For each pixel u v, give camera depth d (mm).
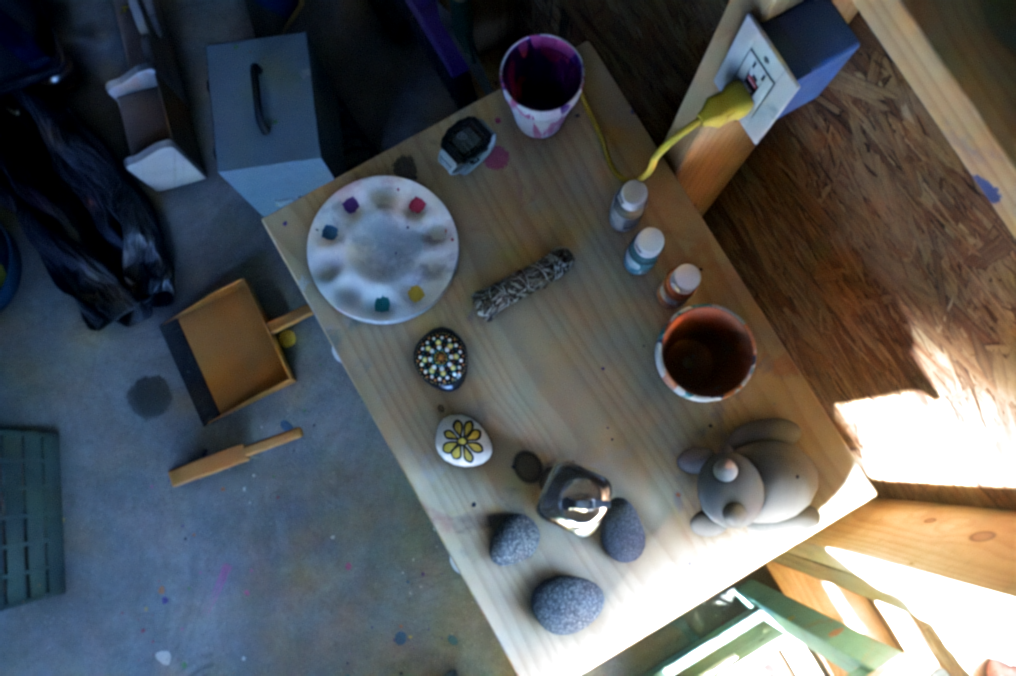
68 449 1801
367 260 973
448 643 1749
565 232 983
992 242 778
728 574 931
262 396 1800
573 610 893
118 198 1784
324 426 1809
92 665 1742
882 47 773
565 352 964
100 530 1778
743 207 1250
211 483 1792
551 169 993
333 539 1777
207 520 1782
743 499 855
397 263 972
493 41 1847
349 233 971
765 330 968
